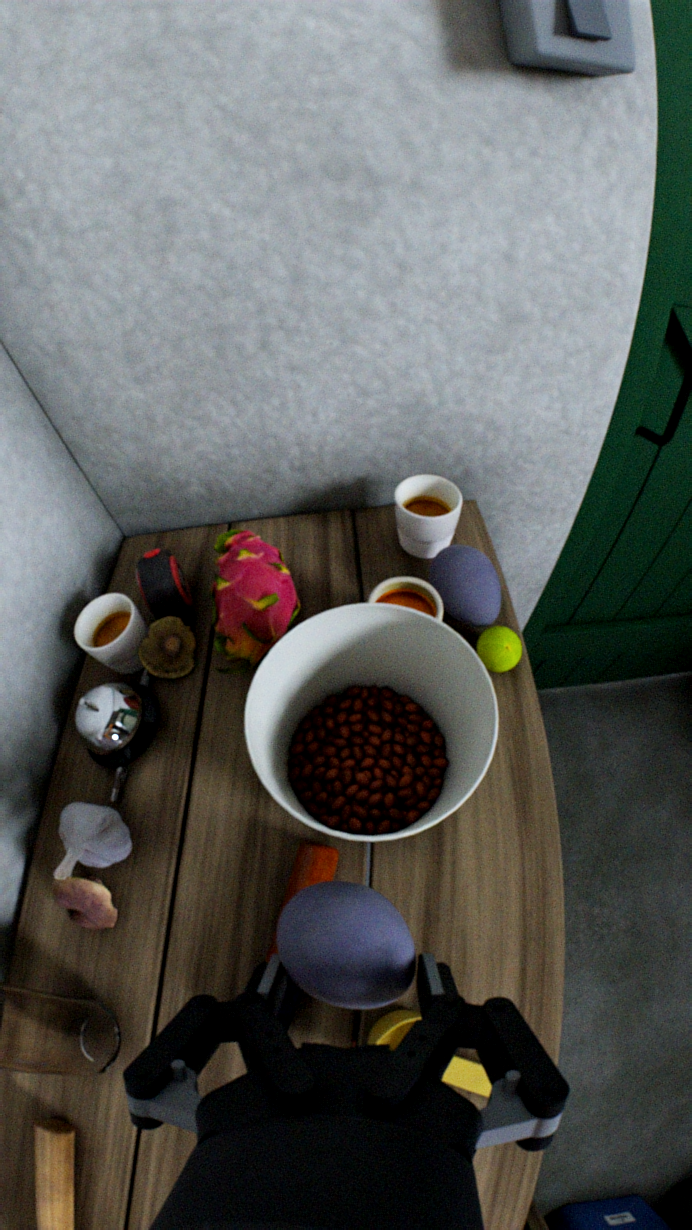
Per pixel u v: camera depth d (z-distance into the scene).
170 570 0.393
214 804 0.318
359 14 0.093
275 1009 0.136
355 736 0.290
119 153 0.195
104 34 0.114
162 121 0.175
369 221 0.225
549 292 0.230
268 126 0.175
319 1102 0.070
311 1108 0.068
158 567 0.395
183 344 0.334
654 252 0.165
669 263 0.165
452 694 0.239
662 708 0.819
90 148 0.191
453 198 0.194
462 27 0.083
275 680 0.254
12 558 0.365
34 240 0.252
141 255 0.267
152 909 0.278
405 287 0.263
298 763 0.290
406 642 0.251
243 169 0.204
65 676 0.429
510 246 0.211
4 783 0.328
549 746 0.907
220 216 0.237
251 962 0.238
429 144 0.165
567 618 0.705
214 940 0.254
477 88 0.119
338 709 0.312
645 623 0.650
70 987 0.249
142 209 0.234
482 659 0.300
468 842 0.244
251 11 0.101
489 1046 0.087
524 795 0.247
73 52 0.124
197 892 0.279
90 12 0.098
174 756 0.351
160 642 0.390
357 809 0.252
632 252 0.172
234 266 0.271
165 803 0.328
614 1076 0.357
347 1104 0.068
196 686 0.386
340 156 0.187
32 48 0.116
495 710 0.181
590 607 0.663
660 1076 0.293
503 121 0.133
